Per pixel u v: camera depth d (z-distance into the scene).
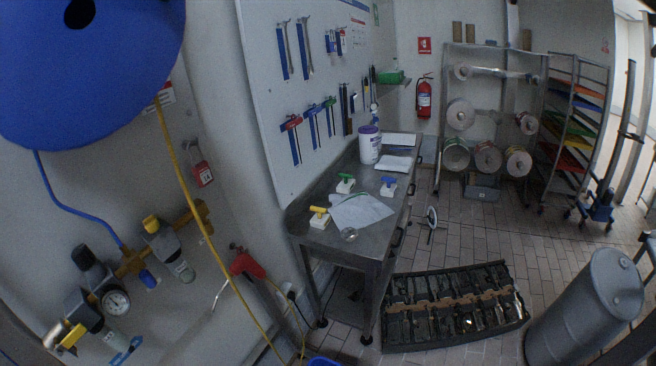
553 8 1.123
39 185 0.164
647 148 1.854
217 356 0.572
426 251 1.683
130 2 0.148
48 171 0.178
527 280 1.173
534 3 1.234
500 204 1.964
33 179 0.153
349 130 1.134
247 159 0.648
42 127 0.100
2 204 0.094
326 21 0.851
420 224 1.944
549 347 0.552
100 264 0.232
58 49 0.096
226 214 0.545
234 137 0.592
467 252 1.575
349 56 1.103
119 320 0.279
